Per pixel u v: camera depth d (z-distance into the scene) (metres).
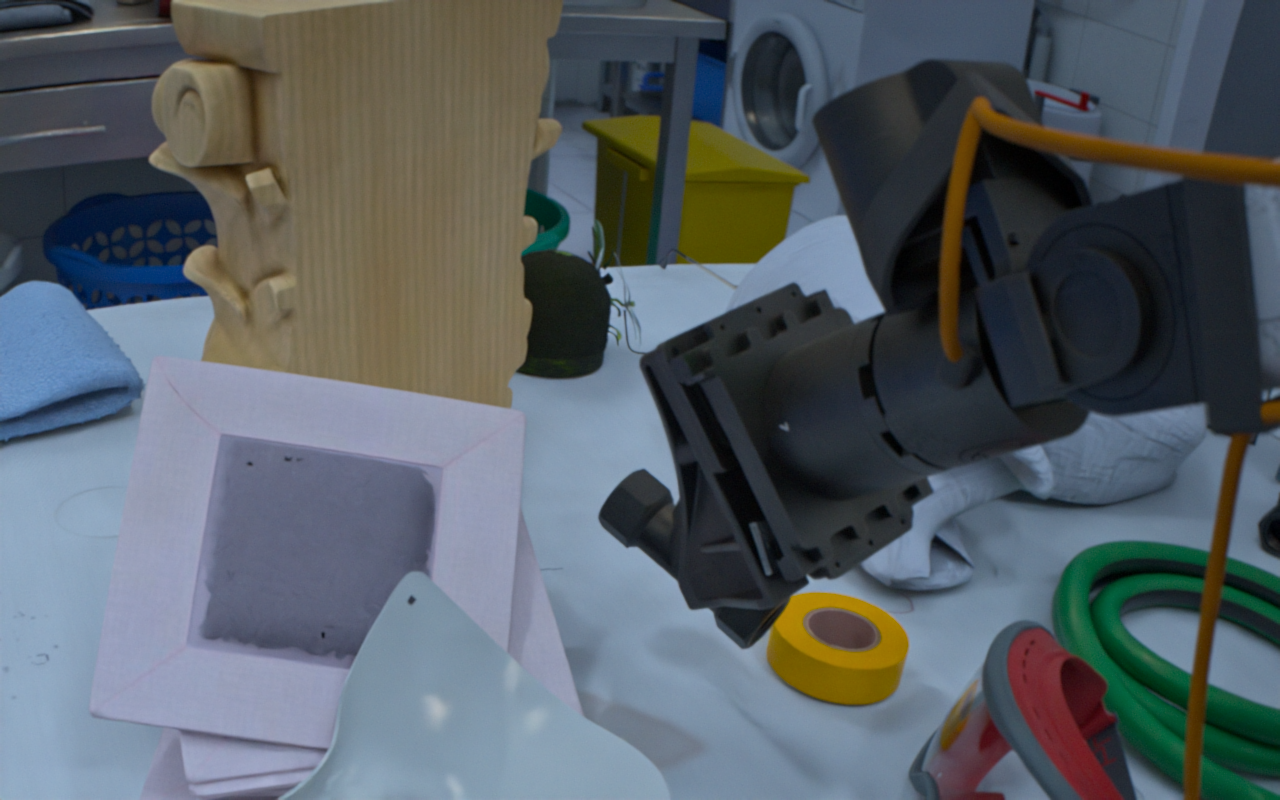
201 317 0.975
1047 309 0.360
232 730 0.554
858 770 0.605
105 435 0.831
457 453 0.591
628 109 5.017
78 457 0.810
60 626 0.677
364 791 0.536
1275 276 0.302
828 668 0.630
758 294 0.772
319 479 0.571
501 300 0.805
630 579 0.717
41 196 2.437
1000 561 0.751
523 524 0.614
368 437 0.588
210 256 0.730
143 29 1.729
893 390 0.437
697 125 2.593
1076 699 0.593
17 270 2.098
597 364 0.911
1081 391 0.366
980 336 0.400
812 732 0.625
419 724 0.559
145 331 0.956
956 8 3.177
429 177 0.722
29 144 1.811
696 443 0.510
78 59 1.760
